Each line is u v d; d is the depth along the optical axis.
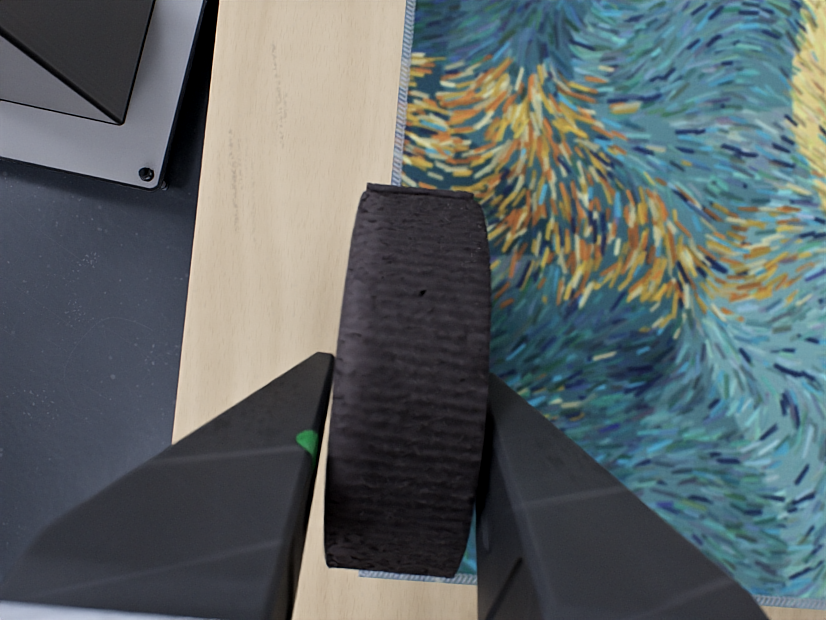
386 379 0.079
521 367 0.163
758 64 0.171
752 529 0.162
